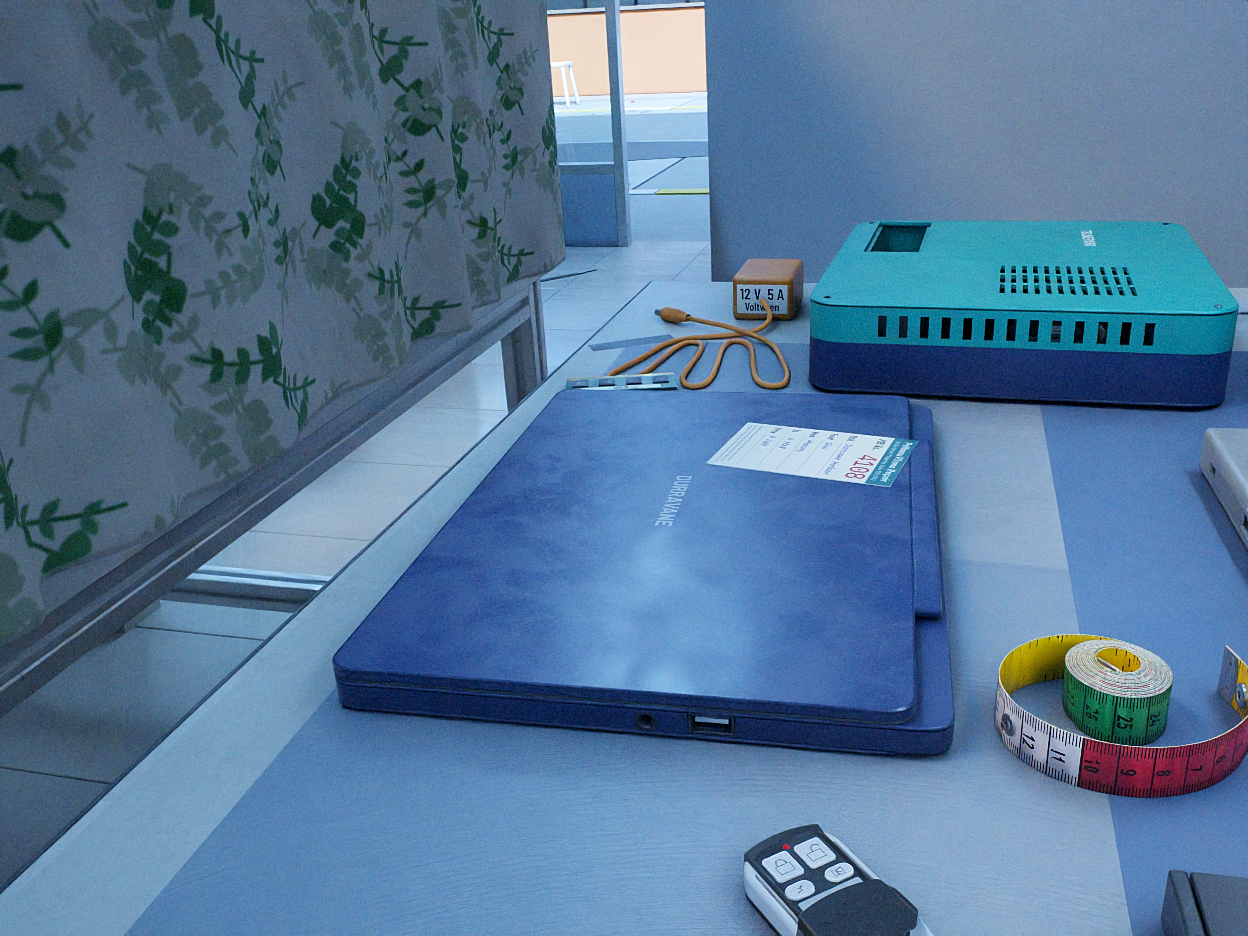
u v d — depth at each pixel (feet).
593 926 0.980
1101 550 1.576
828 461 1.773
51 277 2.016
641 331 2.754
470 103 3.685
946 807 1.099
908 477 1.701
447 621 1.370
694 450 1.850
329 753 1.232
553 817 1.115
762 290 2.754
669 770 1.174
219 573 5.736
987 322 2.352
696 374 2.413
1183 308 2.005
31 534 2.078
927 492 1.647
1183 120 4.188
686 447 1.865
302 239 2.834
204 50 2.320
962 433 2.015
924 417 1.986
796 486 1.692
